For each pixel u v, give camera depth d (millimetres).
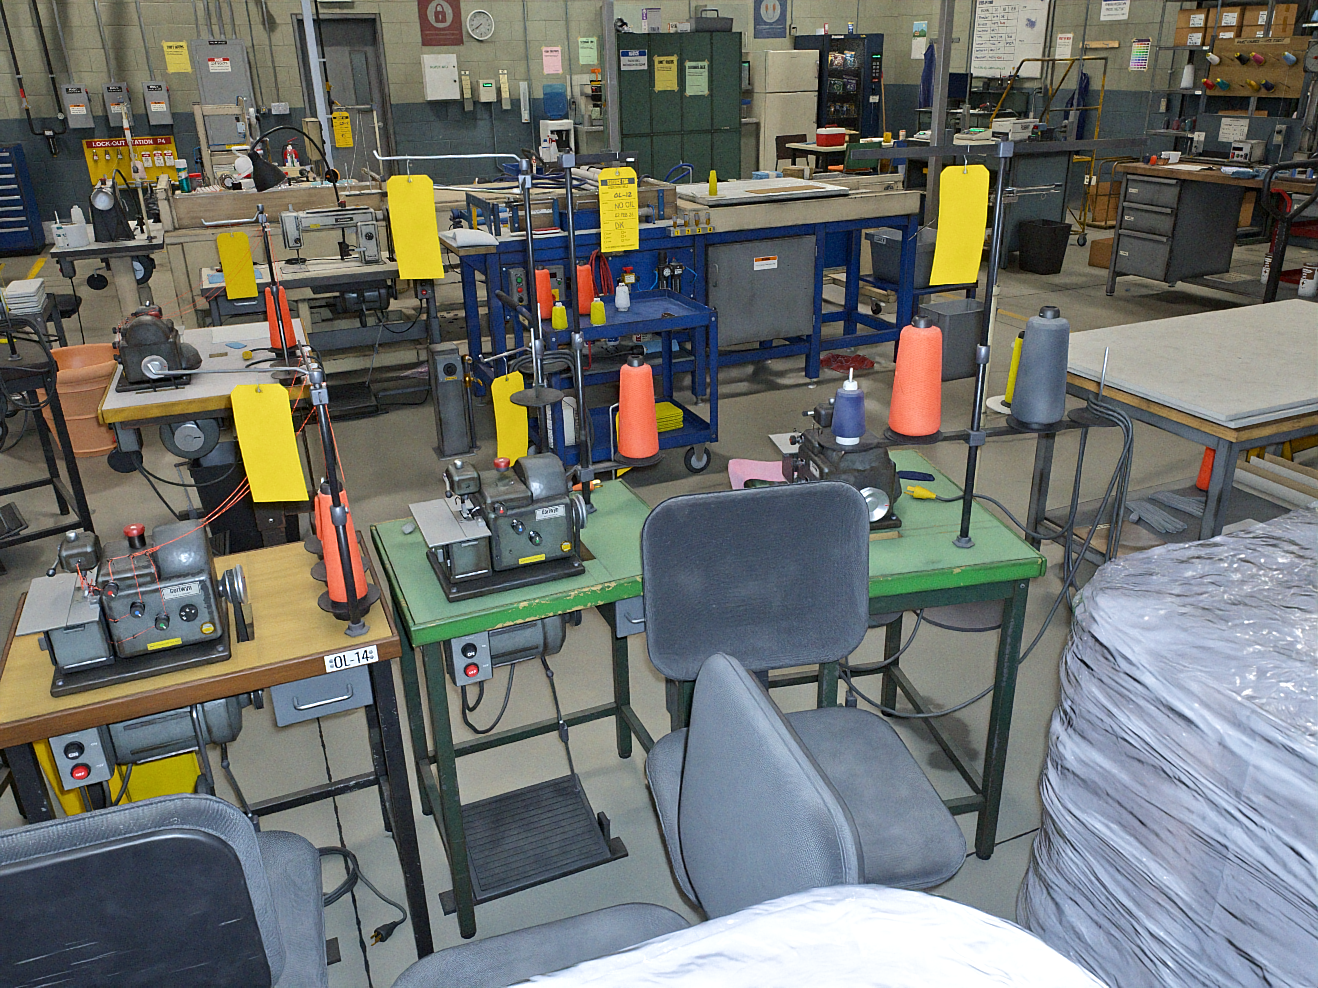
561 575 1929
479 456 4650
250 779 2592
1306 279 6311
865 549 1813
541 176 6225
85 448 4722
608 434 4394
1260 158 6641
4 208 9602
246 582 1953
